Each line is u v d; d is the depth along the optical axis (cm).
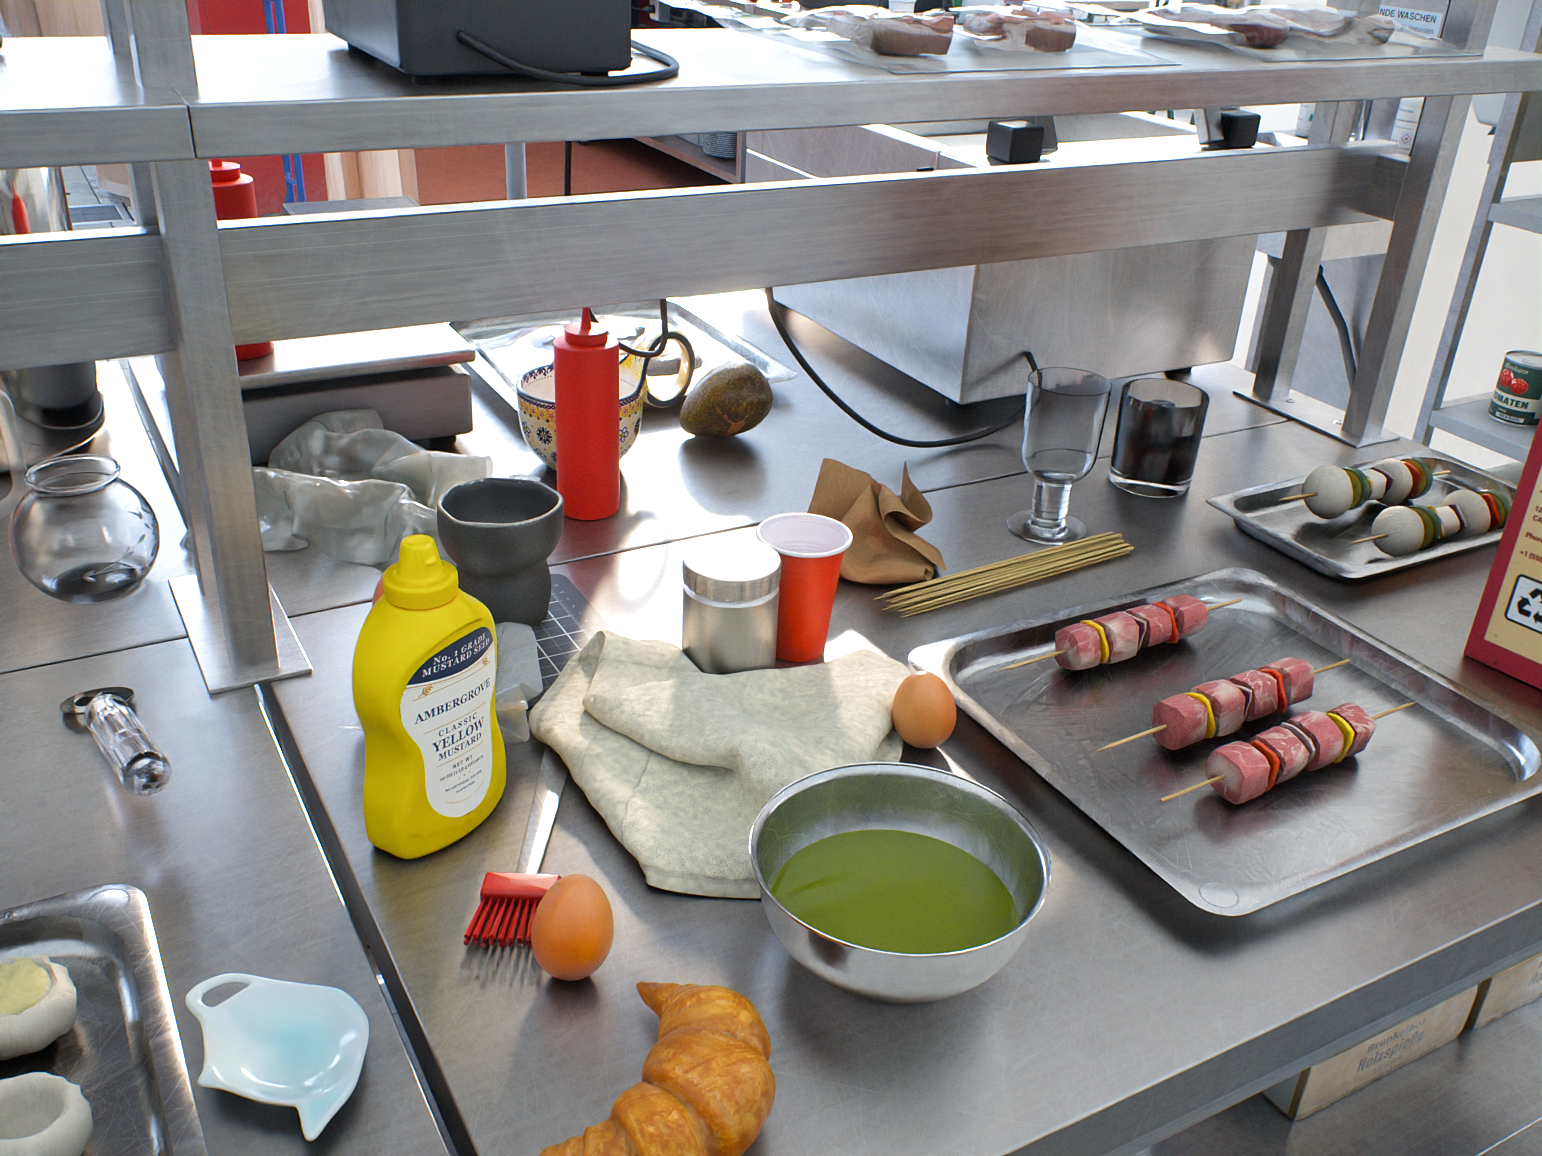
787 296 175.8
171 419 102.5
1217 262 157.6
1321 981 76.7
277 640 102.4
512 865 82.0
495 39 84.4
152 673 98.4
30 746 90.1
